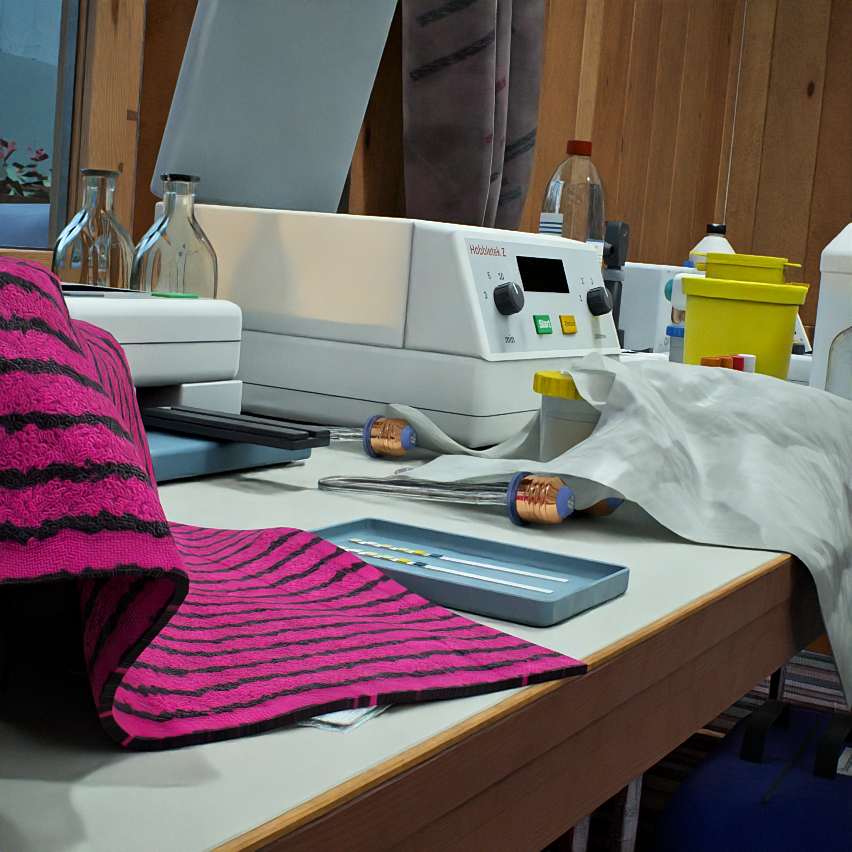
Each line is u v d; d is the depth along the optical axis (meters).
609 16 2.727
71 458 0.355
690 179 3.234
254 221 1.091
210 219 1.112
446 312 1.013
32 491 0.353
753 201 3.441
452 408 1.016
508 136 2.097
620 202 2.894
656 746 0.612
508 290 1.027
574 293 1.161
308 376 1.075
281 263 1.081
